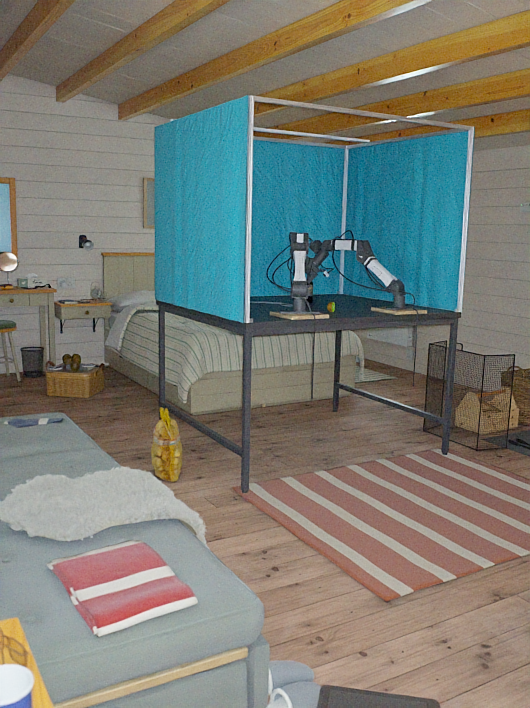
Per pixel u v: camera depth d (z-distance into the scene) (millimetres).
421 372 6318
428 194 3983
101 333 6303
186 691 1496
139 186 6257
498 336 5505
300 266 3461
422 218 4042
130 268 6297
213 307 3423
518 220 5251
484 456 3969
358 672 1973
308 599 2371
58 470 2324
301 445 4108
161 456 3429
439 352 4456
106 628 1399
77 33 4291
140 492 2007
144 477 2163
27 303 5548
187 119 3531
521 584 2495
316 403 5130
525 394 4591
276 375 4973
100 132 5993
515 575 2562
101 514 1843
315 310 3718
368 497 3300
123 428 4371
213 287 3407
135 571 1609
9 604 1486
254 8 3468
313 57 4042
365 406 5075
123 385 5576
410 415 4847
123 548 1714
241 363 4761
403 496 3321
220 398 4772
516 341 5351
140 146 6194
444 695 1874
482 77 3885
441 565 2619
